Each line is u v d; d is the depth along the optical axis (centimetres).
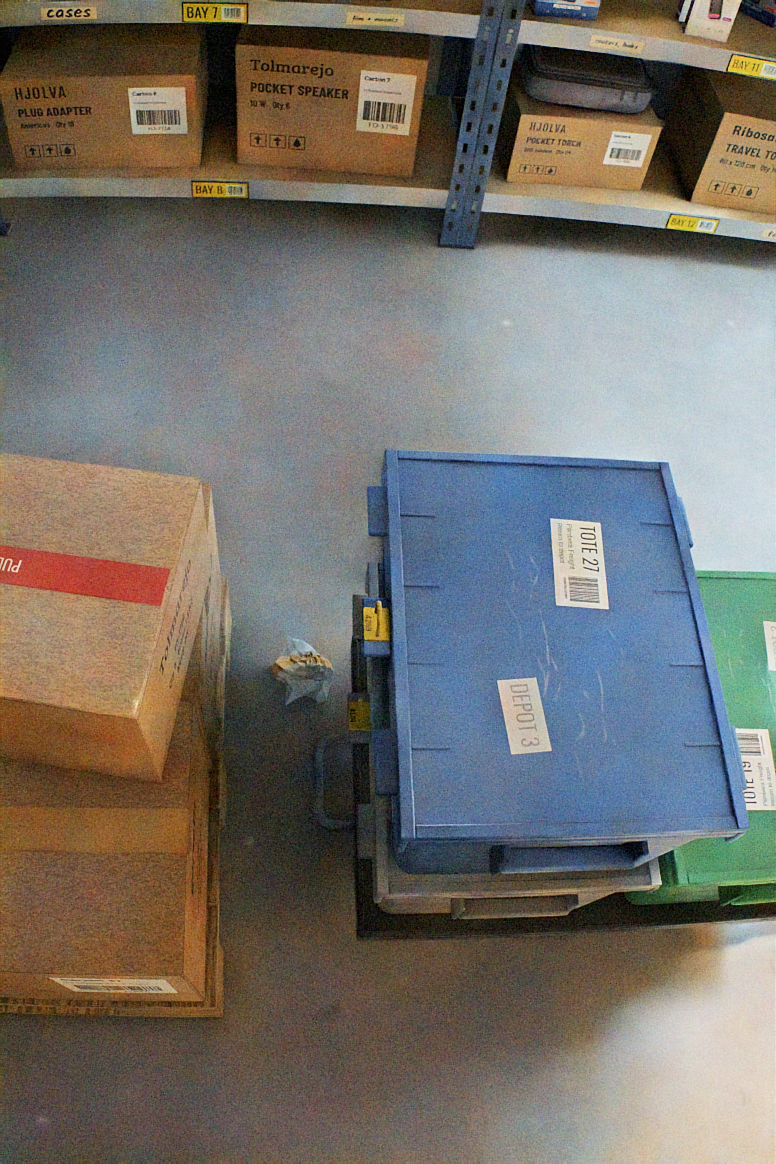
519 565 88.2
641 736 80.1
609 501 93.4
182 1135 106.6
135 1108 107.7
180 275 186.3
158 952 83.5
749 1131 111.9
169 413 166.6
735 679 108.7
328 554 153.9
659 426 176.6
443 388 176.0
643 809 76.5
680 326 193.0
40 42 168.5
